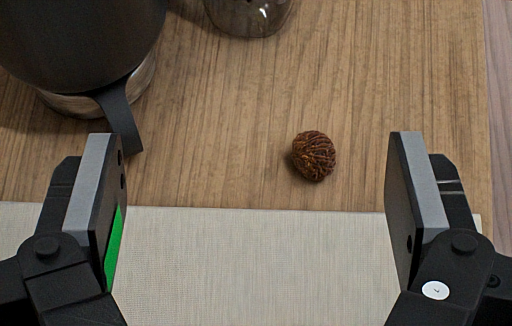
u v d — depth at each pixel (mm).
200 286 383
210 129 433
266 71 448
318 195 415
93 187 171
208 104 440
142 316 379
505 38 999
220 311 379
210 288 382
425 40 456
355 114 436
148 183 419
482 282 146
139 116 437
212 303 380
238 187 418
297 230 391
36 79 376
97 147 183
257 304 379
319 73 447
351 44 456
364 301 379
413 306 134
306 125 433
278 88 443
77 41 350
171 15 466
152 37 387
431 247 154
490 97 961
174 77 447
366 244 388
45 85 379
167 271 385
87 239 161
